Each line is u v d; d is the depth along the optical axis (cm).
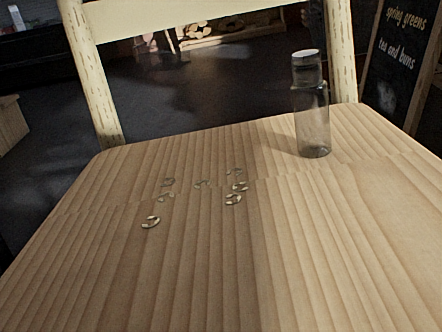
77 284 28.9
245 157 42.2
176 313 24.5
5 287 30.2
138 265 29.5
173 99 232.2
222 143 46.7
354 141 40.6
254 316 23.2
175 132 182.8
